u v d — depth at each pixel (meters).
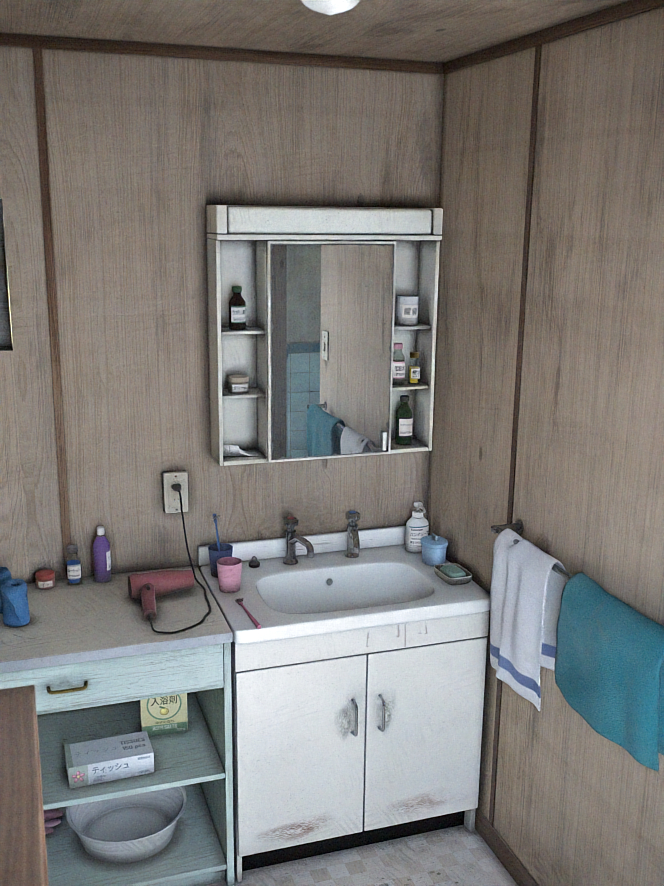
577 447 2.208
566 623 2.099
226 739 2.489
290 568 2.831
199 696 2.843
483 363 2.627
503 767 2.673
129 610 2.520
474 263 2.639
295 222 2.560
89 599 2.587
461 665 2.673
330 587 2.858
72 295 2.556
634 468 2.006
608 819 2.187
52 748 2.618
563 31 2.138
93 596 2.608
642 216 1.925
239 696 2.469
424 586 2.782
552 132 2.220
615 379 2.049
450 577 2.727
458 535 2.854
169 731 2.695
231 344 2.720
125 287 2.596
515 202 2.403
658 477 1.932
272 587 2.785
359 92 2.676
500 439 2.562
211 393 2.708
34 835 0.895
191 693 2.926
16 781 0.979
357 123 2.695
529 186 2.326
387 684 2.608
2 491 2.619
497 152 2.474
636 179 1.936
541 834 2.491
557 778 2.394
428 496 3.048
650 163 1.891
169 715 2.683
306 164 2.676
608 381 2.074
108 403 2.655
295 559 2.875
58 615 2.483
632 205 1.954
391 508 3.023
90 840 2.546
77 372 2.608
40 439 2.619
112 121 2.485
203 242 2.635
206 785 2.828
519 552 2.316
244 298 2.700
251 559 2.888
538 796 2.493
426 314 2.815
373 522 3.014
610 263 2.039
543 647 2.297
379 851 2.758
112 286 2.584
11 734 1.067
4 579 2.474
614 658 1.933
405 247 2.820
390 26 2.206
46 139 2.441
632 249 1.964
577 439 2.206
